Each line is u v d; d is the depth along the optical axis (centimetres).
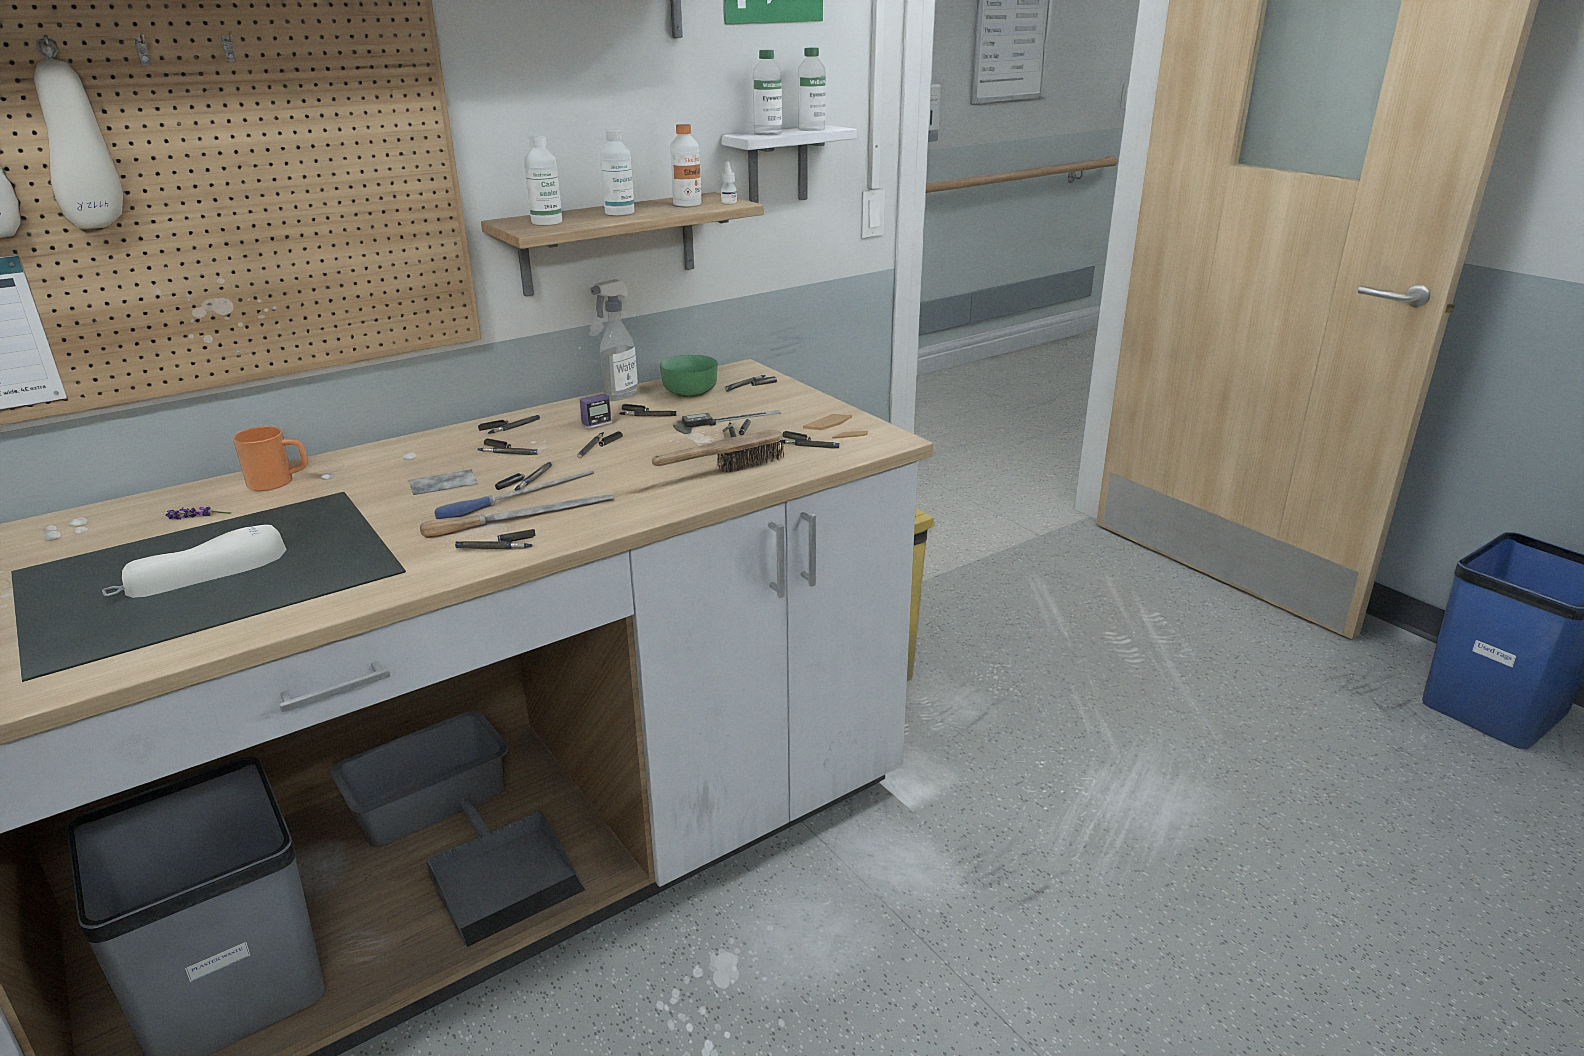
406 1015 197.7
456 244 209.7
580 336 234.4
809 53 234.1
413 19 190.8
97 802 208.8
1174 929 215.4
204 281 187.1
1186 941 212.7
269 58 180.5
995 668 297.8
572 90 213.7
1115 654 303.5
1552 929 215.2
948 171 488.4
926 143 268.5
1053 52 498.6
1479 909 219.8
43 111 165.0
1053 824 242.4
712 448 195.2
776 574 202.4
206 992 176.0
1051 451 435.7
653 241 236.1
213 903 170.2
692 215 216.9
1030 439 447.5
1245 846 235.9
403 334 210.1
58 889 210.7
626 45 216.6
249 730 153.6
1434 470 296.1
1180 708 280.7
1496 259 270.0
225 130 180.7
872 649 226.8
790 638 211.1
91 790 144.1
